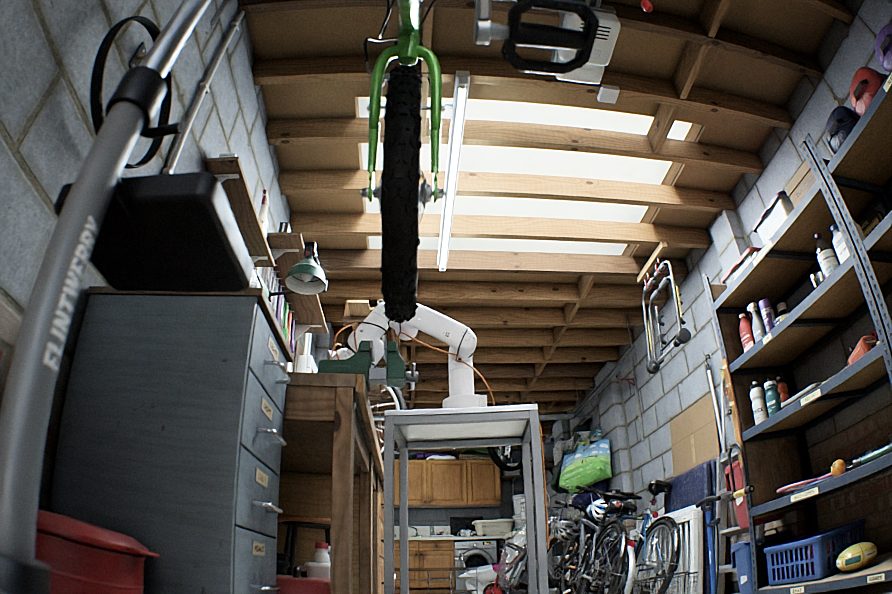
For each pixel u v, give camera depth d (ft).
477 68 7.392
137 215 1.499
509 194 9.693
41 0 2.109
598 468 15.201
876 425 5.568
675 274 12.221
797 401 5.984
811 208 6.061
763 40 6.673
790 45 6.662
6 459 0.814
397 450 27.015
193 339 3.155
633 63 7.498
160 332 3.158
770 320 7.112
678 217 11.016
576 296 13.266
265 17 6.645
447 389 18.770
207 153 5.633
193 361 3.083
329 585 3.853
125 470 2.692
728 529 8.464
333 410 4.250
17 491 0.803
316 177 9.558
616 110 8.417
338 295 12.864
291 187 9.416
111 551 1.862
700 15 6.444
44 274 1.042
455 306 14.415
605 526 10.965
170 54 1.553
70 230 1.117
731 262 9.636
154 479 2.693
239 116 6.665
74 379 2.930
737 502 7.331
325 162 9.495
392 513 4.552
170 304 3.262
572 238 10.920
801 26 6.267
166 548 2.499
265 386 3.517
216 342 3.159
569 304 14.040
